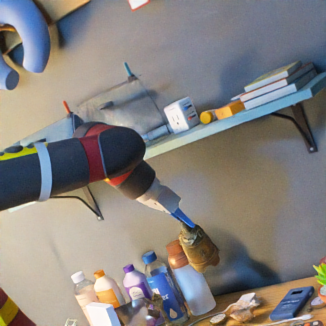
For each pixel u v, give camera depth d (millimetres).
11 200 982
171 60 1517
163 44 1506
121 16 1522
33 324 1197
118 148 1054
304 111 1419
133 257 1882
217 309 1678
